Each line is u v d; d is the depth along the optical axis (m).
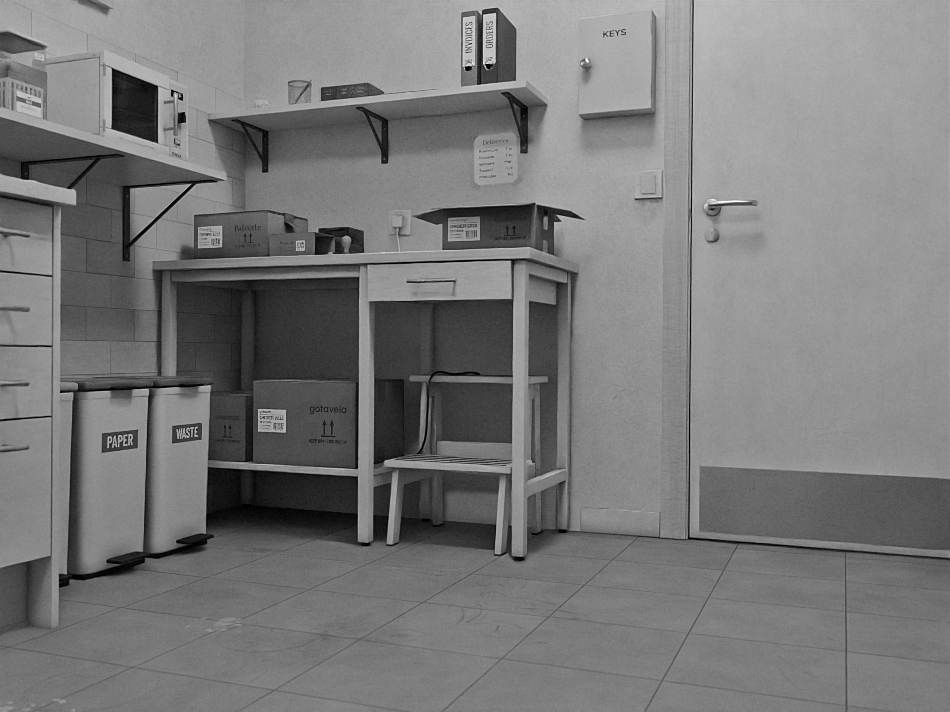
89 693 1.563
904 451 2.658
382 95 3.011
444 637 1.880
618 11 2.955
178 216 3.125
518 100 2.973
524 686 1.609
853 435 2.707
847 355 2.712
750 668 1.709
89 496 2.329
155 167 2.584
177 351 3.125
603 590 2.260
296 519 3.179
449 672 1.676
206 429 2.745
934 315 2.629
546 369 3.044
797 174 2.761
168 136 2.630
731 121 2.830
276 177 3.421
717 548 2.755
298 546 2.742
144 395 2.496
